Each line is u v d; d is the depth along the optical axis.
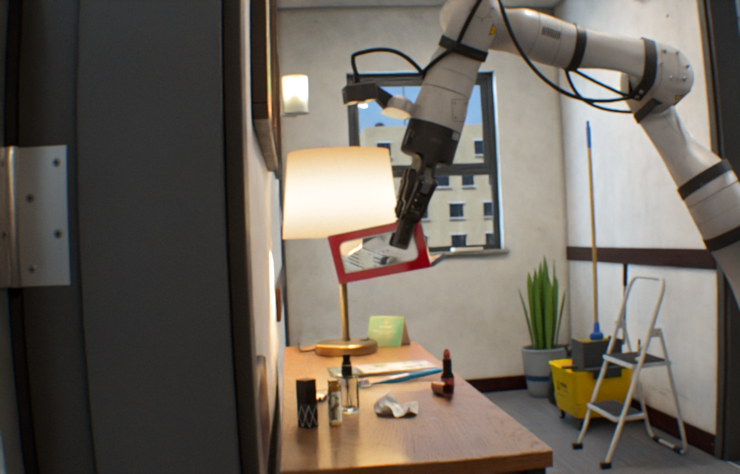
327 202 1.910
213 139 0.579
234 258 0.598
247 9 1.083
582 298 5.396
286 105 3.921
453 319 5.566
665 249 4.075
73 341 0.575
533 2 5.567
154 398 0.569
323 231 1.905
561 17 5.539
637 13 4.278
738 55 3.487
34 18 0.578
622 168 4.642
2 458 0.517
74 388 0.574
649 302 4.321
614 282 4.825
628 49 1.184
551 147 5.674
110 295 0.568
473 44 1.134
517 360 5.607
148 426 0.568
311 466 1.000
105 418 0.565
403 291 5.535
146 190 0.573
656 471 3.417
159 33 0.576
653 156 4.209
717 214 1.178
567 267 5.663
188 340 0.573
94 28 0.571
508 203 5.629
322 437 1.154
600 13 4.818
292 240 5.464
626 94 1.229
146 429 0.568
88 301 0.566
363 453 1.057
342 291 2.028
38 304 0.573
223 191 0.581
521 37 1.159
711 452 3.551
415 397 1.424
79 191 0.567
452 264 5.576
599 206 5.035
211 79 0.580
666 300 4.105
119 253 0.569
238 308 0.597
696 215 1.208
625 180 4.606
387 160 2.005
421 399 1.404
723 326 3.465
